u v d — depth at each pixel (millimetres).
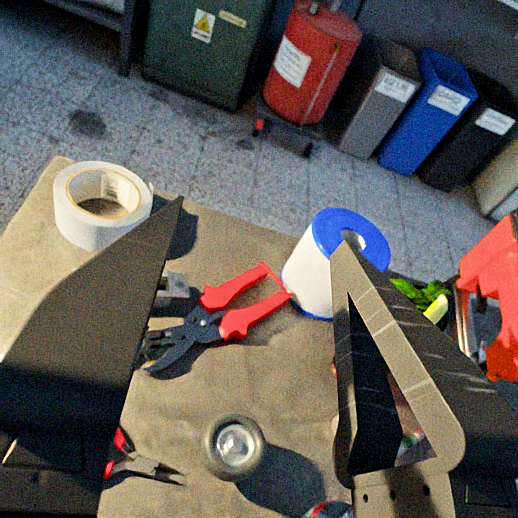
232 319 474
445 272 2191
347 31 1887
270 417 444
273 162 2209
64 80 1994
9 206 1499
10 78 1873
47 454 64
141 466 367
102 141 1851
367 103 2262
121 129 1939
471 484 87
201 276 517
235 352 474
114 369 66
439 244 2318
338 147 2504
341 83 2628
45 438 65
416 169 2714
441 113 2261
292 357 497
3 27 2059
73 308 72
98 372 65
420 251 2218
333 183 2293
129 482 364
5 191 1529
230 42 2029
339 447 126
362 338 126
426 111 2262
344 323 129
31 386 61
